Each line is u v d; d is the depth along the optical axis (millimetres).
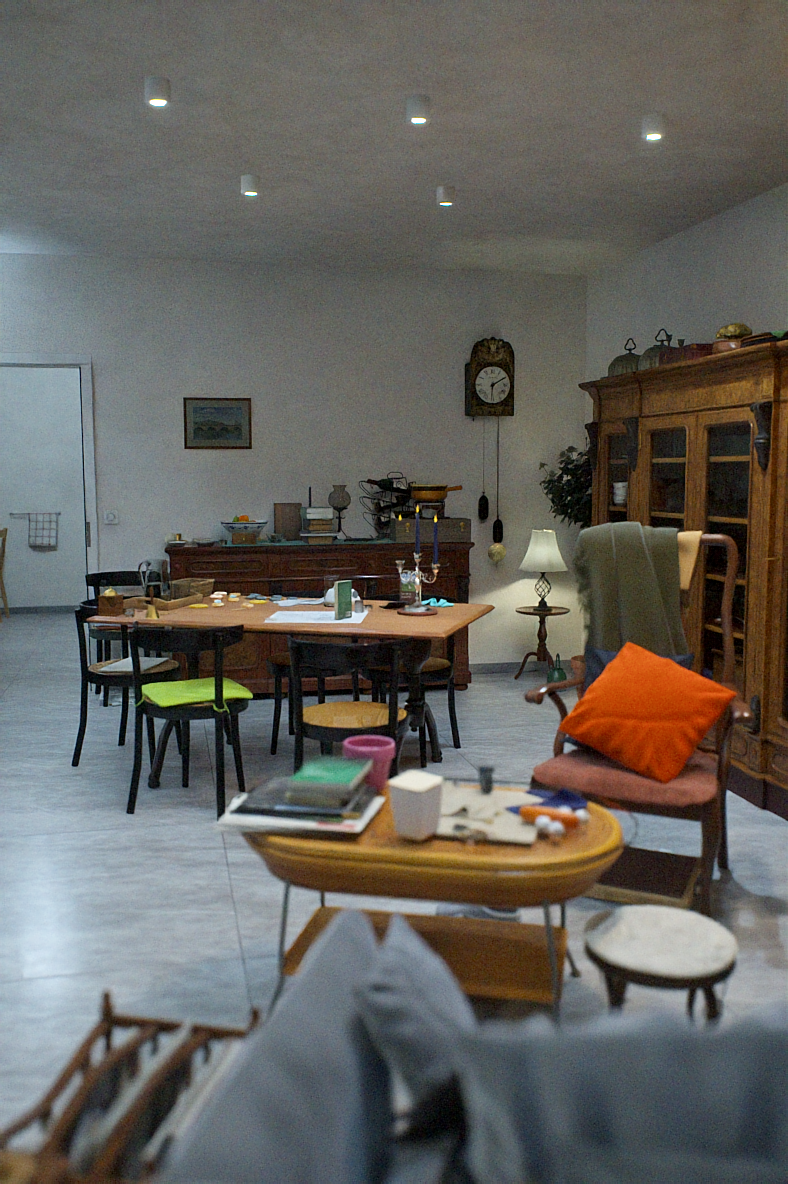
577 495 6021
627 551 3617
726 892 3424
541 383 7018
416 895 2479
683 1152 1006
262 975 2869
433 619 4400
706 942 2383
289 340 6637
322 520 6308
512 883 2368
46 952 3011
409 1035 1479
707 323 5489
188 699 4140
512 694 6474
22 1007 2702
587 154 4337
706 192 4936
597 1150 978
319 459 6757
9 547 10156
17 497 10124
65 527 10247
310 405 6708
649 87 3582
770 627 4181
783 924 3181
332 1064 1378
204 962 2947
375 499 6731
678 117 3887
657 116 3841
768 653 4192
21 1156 1267
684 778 3167
